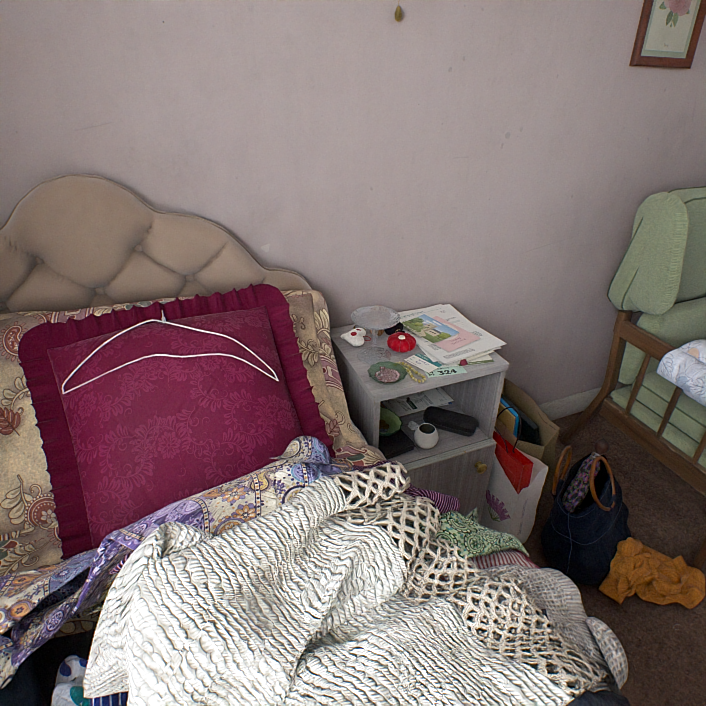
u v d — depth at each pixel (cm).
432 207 139.9
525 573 65.2
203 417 87.5
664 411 156.4
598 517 142.5
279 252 129.0
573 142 147.5
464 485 144.1
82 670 62.1
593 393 215.6
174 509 62.7
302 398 104.0
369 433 125.1
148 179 108.5
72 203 97.4
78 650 70.1
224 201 117.2
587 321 191.6
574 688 45.8
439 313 151.1
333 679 46.4
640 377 157.1
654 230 141.5
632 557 141.7
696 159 171.4
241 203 119.0
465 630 51.3
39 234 97.8
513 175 145.1
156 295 113.4
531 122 138.6
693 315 158.2
